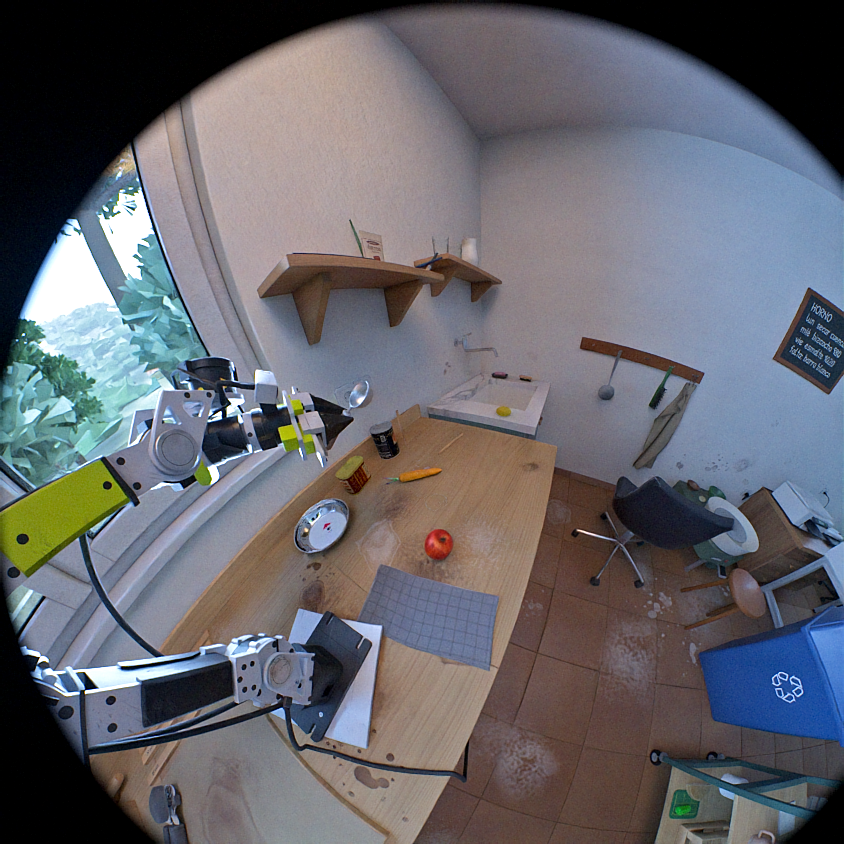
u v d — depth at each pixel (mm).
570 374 1184
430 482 586
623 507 817
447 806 292
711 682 440
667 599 900
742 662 339
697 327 596
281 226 164
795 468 538
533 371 1289
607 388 1075
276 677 121
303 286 251
